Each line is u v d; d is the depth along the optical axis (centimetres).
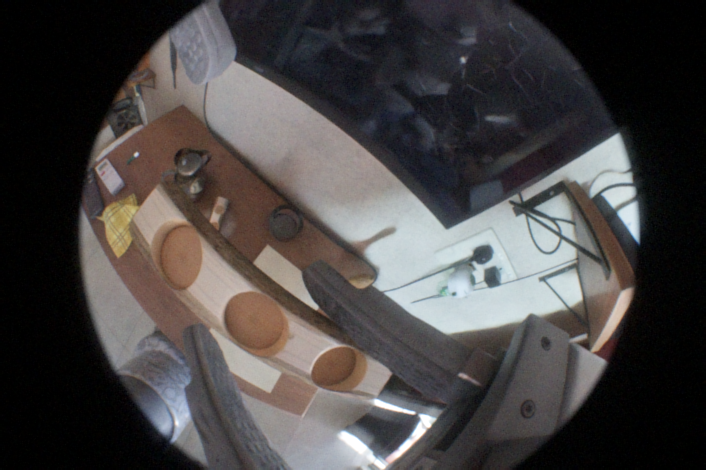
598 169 10.9
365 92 17.2
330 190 41.6
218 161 38.4
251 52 14.9
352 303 6.5
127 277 16.9
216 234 6.0
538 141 11.7
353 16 9.8
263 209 42.5
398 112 17.7
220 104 32.5
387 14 8.9
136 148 21.8
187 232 5.7
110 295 36.3
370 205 40.2
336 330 7.5
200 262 5.8
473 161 17.9
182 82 27.7
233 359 26.3
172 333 20.5
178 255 5.3
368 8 8.8
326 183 40.6
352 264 50.8
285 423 72.0
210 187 35.7
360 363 7.9
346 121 20.9
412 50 11.6
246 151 42.3
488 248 32.4
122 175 18.7
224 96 30.3
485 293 44.4
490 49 8.0
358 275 33.8
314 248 46.6
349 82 16.7
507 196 18.4
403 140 20.0
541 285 32.6
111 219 14.8
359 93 17.5
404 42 11.1
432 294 54.5
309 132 32.6
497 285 34.7
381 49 12.5
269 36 12.8
